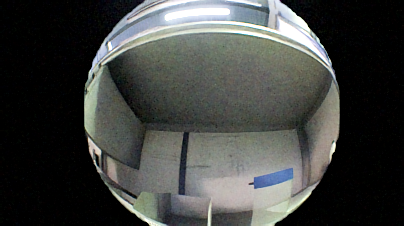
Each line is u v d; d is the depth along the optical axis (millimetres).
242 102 690
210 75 543
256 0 3263
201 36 385
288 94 612
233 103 700
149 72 513
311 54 325
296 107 708
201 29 341
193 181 694
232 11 4367
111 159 705
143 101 691
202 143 861
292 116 802
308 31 1494
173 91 626
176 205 412
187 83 582
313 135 682
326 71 376
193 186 672
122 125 556
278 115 792
